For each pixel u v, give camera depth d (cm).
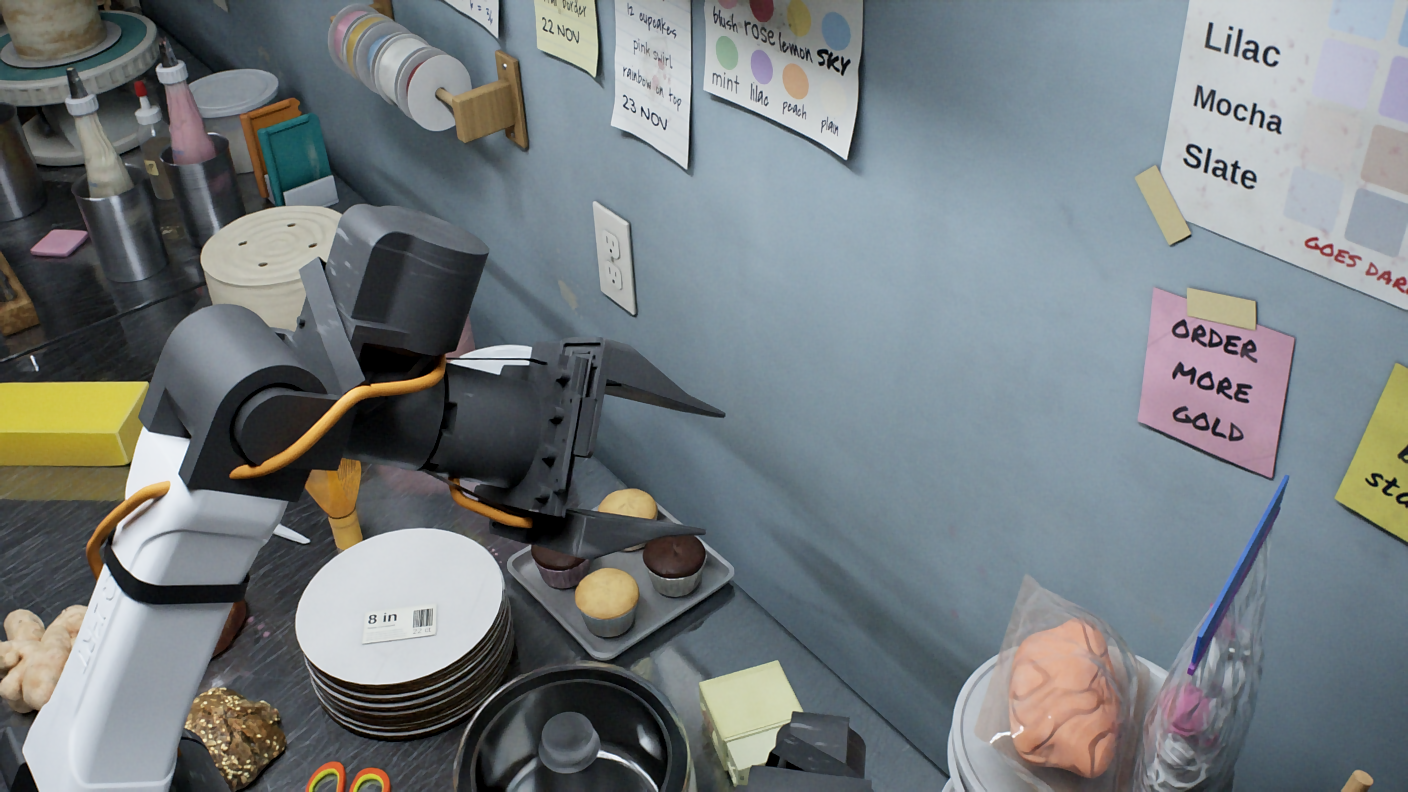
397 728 120.9
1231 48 75.6
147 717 62.8
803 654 126.2
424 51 156.4
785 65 109.6
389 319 61.6
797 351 125.1
